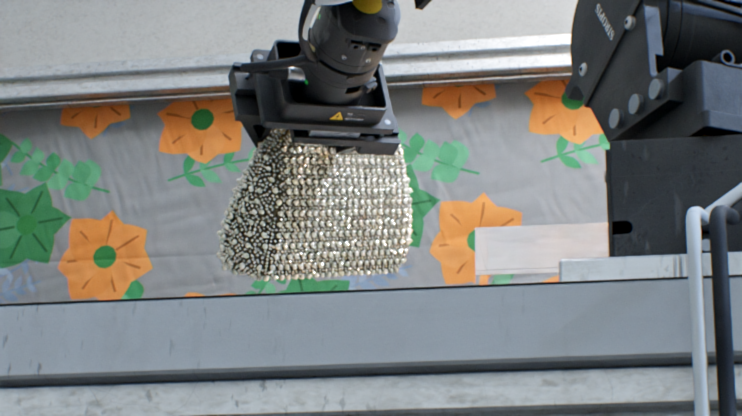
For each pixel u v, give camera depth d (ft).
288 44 4.896
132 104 7.575
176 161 7.460
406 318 2.738
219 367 2.760
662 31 3.091
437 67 7.265
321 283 7.192
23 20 8.429
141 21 8.335
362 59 4.686
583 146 7.200
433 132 7.320
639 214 2.881
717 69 2.941
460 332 2.717
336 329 2.750
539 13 8.054
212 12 8.296
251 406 2.767
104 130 7.557
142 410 2.793
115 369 2.786
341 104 4.824
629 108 3.037
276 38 8.206
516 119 7.281
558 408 2.696
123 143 7.524
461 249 7.144
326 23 4.650
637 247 2.865
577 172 7.169
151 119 7.539
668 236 2.862
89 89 7.481
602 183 7.138
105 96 7.504
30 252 7.435
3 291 7.399
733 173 2.878
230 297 2.797
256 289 7.228
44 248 7.430
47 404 2.820
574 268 2.762
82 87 7.489
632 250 2.864
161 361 2.778
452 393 2.724
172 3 8.341
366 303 2.755
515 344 2.698
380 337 2.735
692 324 2.542
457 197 7.216
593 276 2.753
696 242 2.577
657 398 2.672
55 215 7.469
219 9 8.296
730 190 2.870
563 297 2.709
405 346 2.724
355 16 4.617
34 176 7.541
